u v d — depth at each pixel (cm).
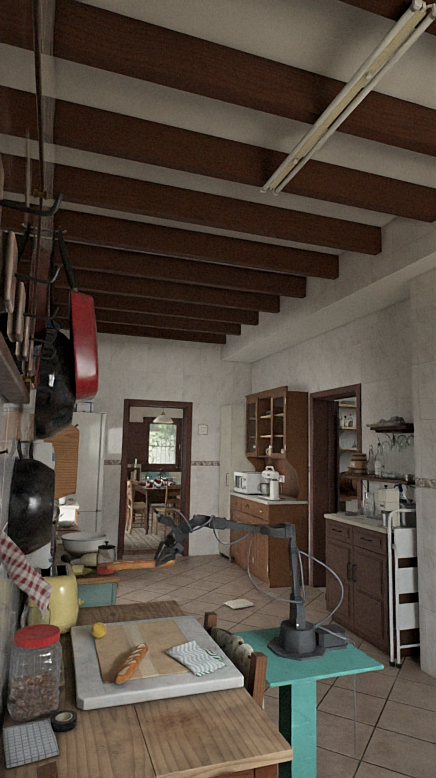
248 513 576.0
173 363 684.4
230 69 203.9
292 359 599.5
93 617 193.5
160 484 833.0
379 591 355.2
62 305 566.5
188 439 678.2
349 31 196.4
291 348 603.8
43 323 119.7
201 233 381.1
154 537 791.6
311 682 174.1
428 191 309.0
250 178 268.7
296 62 212.7
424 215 306.6
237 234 384.4
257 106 212.1
